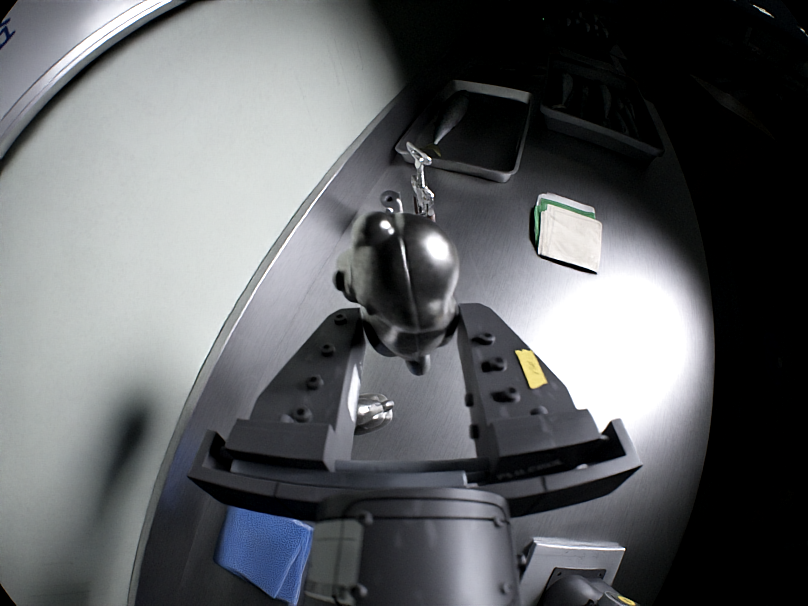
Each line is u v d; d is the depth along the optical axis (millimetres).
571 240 475
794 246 1064
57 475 133
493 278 481
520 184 567
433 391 416
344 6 318
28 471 97
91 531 159
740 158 884
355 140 507
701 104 839
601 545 272
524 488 68
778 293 1039
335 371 113
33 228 107
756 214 1361
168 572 262
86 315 178
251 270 397
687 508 253
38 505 96
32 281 116
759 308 1054
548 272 472
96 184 156
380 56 468
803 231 1156
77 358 172
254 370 430
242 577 296
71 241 148
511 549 53
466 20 784
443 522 52
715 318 1122
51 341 142
